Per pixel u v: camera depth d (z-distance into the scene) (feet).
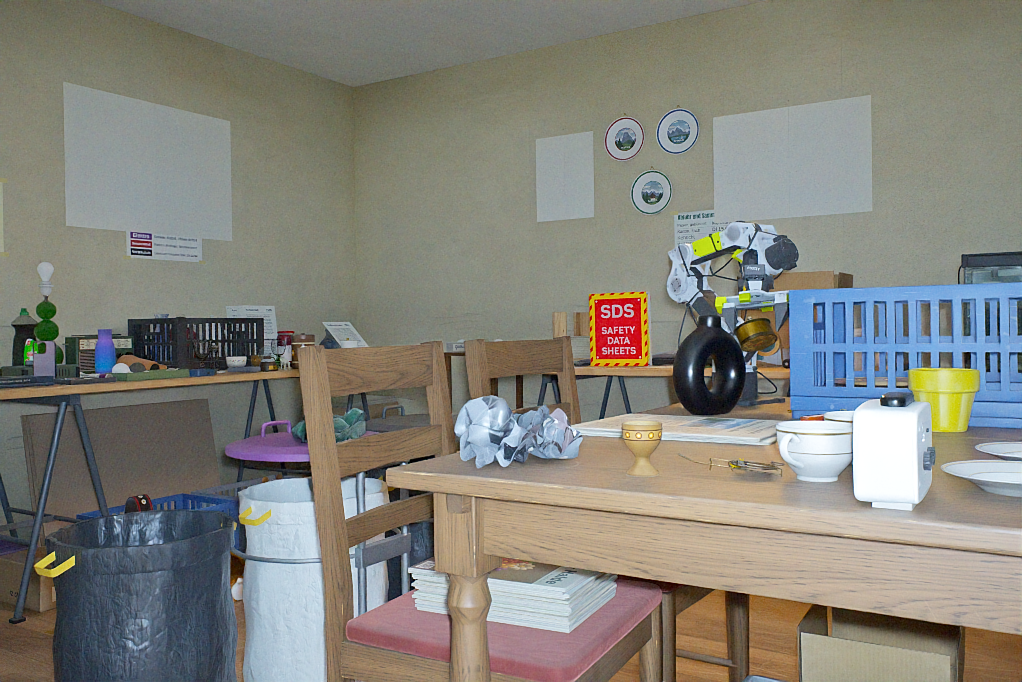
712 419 4.920
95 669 4.884
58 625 5.072
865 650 5.232
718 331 5.532
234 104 14.990
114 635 4.895
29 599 9.661
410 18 13.699
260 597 5.955
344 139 17.303
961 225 11.818
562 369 7.077
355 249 17.546
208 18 13.570
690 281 6.653
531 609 4.376
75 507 12.141
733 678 6.356
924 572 2.736
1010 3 11.480
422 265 16.671
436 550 3.659
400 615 4.609
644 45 14.209
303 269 16.328
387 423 7.261
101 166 12.880
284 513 5.879
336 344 14.329
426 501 5.423
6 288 11.710
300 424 6.115
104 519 5.700
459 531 3.595
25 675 7.804
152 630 4.941
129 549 4.885
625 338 12.084
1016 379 5.599
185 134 14.129
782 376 10.359
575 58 14.877
